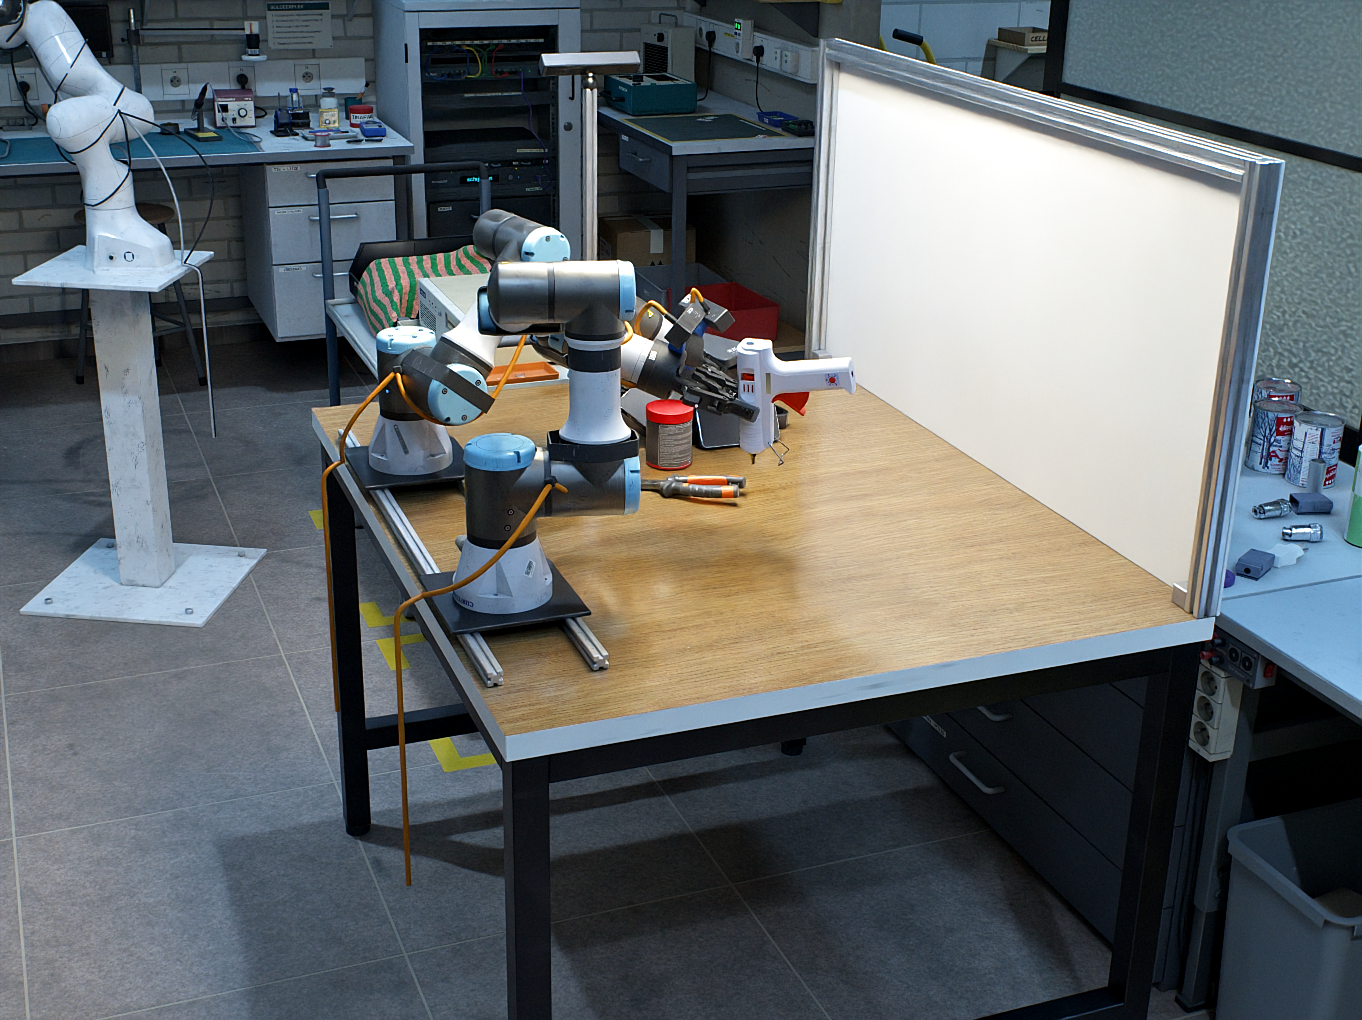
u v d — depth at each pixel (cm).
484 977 290.4
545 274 210.8
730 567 242.2
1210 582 228.6
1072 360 254.5
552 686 208.4
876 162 303.8
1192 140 221.4
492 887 314.6
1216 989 290.9
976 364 280.2
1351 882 283.3
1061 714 303.8
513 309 210.7
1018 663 220.7
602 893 313.5
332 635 275.7
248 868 318.8
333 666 277.7
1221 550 226.4
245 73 592.9
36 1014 279.5
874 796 346.1
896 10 678.5
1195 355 227.7
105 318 404.3
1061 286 254.9
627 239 632.2
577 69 293.1
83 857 321.1
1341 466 316.9
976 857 326.5
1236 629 254.8
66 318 597.5
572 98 587.6
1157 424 237.1
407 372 257.0
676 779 350.8
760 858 324.9
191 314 619.1
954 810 341.7
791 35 576.4
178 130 565.0
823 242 324.5
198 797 341.2
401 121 583.3
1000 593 235.7
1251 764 278.1
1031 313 263.2
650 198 668.2
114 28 576.9
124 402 411.5
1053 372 259.5
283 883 314.6
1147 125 230.7
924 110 286.1
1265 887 262.4
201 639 405.4
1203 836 273.3
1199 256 224.6
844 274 320.6
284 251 555.6
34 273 396.2
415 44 565.5
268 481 500.4
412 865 320.7
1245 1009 271.7
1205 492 224.5
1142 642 227.1
